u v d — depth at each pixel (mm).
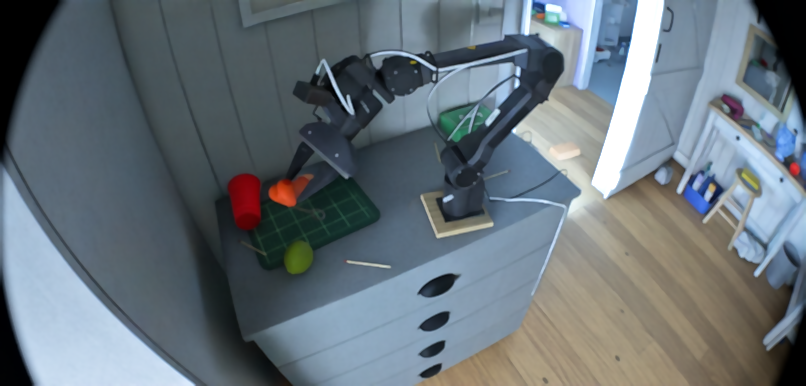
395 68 559
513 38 599
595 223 1969
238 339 917
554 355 1450
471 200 821
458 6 897
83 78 350
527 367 1425
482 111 1092
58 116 272
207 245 993
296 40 774
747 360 1205
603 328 1513
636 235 1891
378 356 1003
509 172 970
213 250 1042
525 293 1226
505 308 1223
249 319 685
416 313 929
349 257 791
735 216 1949
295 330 738
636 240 1865
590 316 1565
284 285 743
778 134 1202
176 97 706
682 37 1420
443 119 1078
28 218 197
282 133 921
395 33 879
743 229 1858
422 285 850
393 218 866
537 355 1459
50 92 249
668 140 2117
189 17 604
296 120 917
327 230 842
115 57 498
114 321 327
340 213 877
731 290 1538
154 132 725
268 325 677
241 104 811
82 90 347
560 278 1728
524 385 1369
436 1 861
